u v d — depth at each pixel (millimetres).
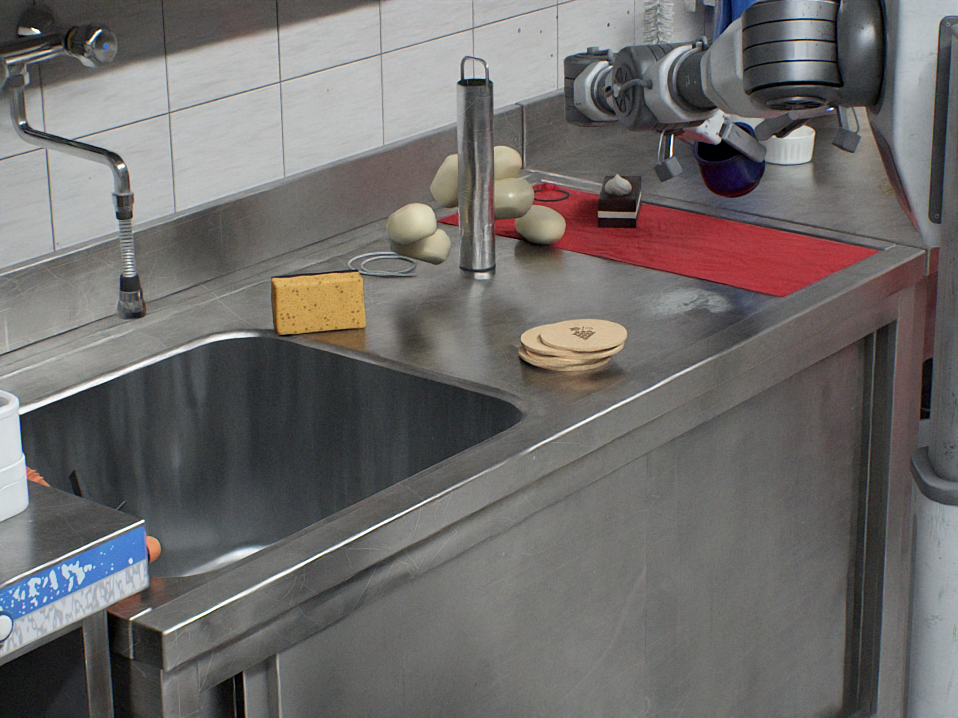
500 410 2642
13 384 2681
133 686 2134
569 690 2665
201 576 2194
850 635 3282
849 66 2269
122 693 2148
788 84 2280
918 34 2202
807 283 2982
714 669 2967
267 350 2849
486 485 2419
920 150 2240
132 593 2041
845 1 2282
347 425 2804
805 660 3160
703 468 2842
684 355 2729
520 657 2572
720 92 2382
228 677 2177
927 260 3111
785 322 2843
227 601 2138
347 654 2326
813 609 3148
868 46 2262
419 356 2750
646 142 3633
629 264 3069
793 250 3113
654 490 2763
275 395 2864
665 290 2966
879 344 3130
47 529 2018
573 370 2696
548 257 3102
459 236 3016
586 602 2655
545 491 2529
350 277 2822
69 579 1977
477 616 2490
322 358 2802
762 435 2940
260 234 3072
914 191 2254
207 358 2832
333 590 2274
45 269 2788
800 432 3017
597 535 2644
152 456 2790
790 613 3098
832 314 2931
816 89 2276
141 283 2918
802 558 3093
